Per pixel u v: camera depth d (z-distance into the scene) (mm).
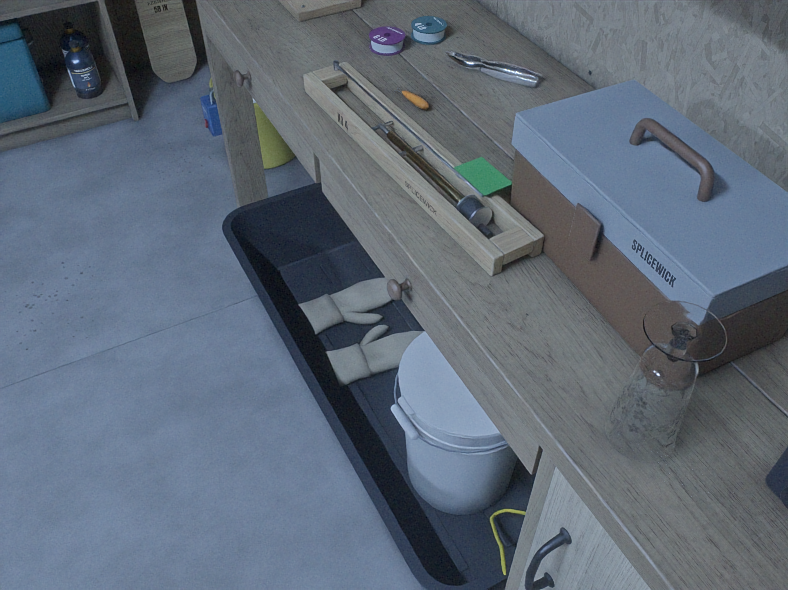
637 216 799
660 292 791
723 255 756
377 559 1593
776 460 779
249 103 1931
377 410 1852
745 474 768
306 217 2160
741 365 867
